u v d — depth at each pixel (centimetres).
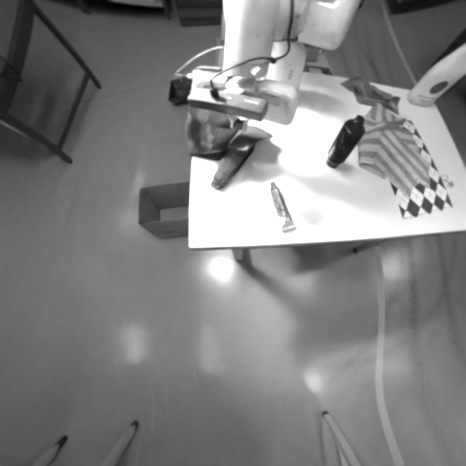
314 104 61.2
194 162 54.4
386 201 53.2
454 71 53.4
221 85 35.3
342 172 54.8
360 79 64.5
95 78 166.3
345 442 84.8
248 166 54.4
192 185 52.7
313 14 32.0
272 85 33.8
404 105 64.9
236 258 122.2
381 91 65.5
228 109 32.4
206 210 51.2
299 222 51.0
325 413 105.1
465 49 50.4
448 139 61.6
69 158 146.3
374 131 54.9
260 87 33.0
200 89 32.3
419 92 60.4
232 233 49.9
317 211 51.8
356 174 54.9
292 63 44.7
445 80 55.3
